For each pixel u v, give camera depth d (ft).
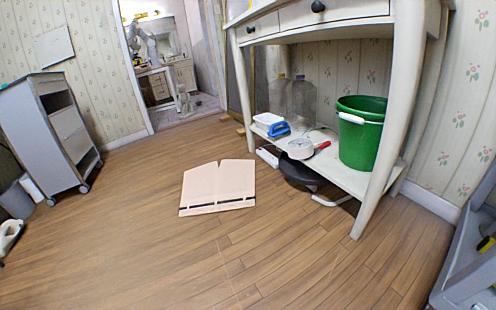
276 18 1.676
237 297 1.410
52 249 1.698
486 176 0.980
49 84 2.220
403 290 1.142
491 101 0.921
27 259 1.410
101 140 4.853
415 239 1.556
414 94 0.893
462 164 1.351
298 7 1.365
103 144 4.937
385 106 1.874
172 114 7.897
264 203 2.519
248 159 3.621
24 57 2.457
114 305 1.223
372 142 1.612
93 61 3.824
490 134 1.002
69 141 2.736
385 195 2.263
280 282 1.510
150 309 1.257
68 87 2.921
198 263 1.760
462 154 1.333
